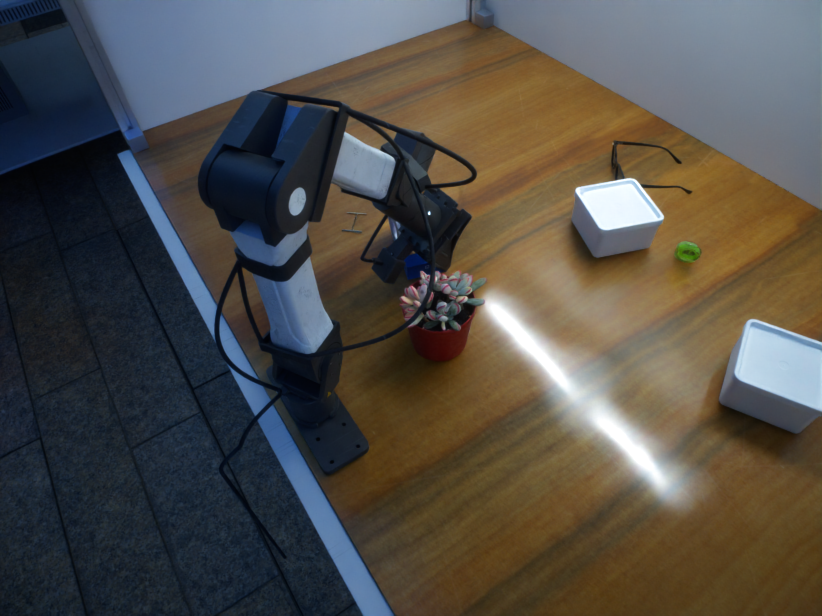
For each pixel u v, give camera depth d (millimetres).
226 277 986
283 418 802
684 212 1044
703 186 1090
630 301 913
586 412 788
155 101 1274
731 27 1021
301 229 561
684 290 923
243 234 546
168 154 1236
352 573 668
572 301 918
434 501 716
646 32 1176
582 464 739
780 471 720
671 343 857
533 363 844
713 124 1142
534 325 890
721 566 651
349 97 1355
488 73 1402
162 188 1158
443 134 1238
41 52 2753
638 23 1183
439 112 1296
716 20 1039
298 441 778
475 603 638
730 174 1111
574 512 700
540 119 1261
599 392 808
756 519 683
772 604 622
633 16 1185
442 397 814
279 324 649
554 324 889
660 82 1204
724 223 1021
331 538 695
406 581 657
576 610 629
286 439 784
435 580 656
